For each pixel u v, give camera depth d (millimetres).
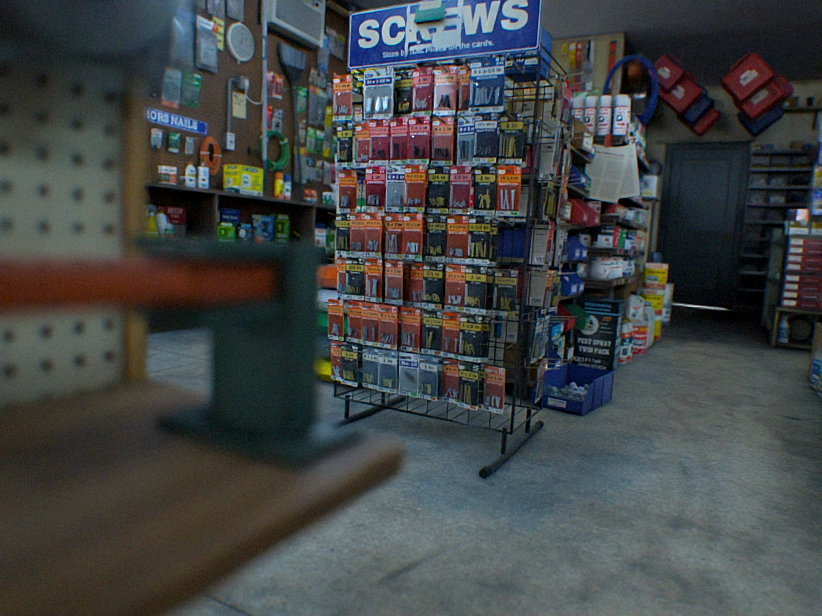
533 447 1858
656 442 1972
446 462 1690
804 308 4212
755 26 5348
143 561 224
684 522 1384
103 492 280
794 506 1504
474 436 1935
